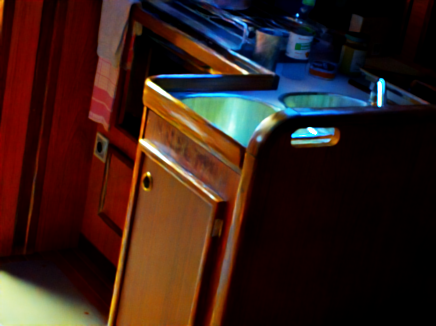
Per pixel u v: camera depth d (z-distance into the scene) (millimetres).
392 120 2358
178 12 3267
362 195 2418
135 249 2612
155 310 2547
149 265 2560
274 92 2796
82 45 3475
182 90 2652
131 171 3422
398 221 2520
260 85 2780
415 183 2500
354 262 2493
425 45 3257
